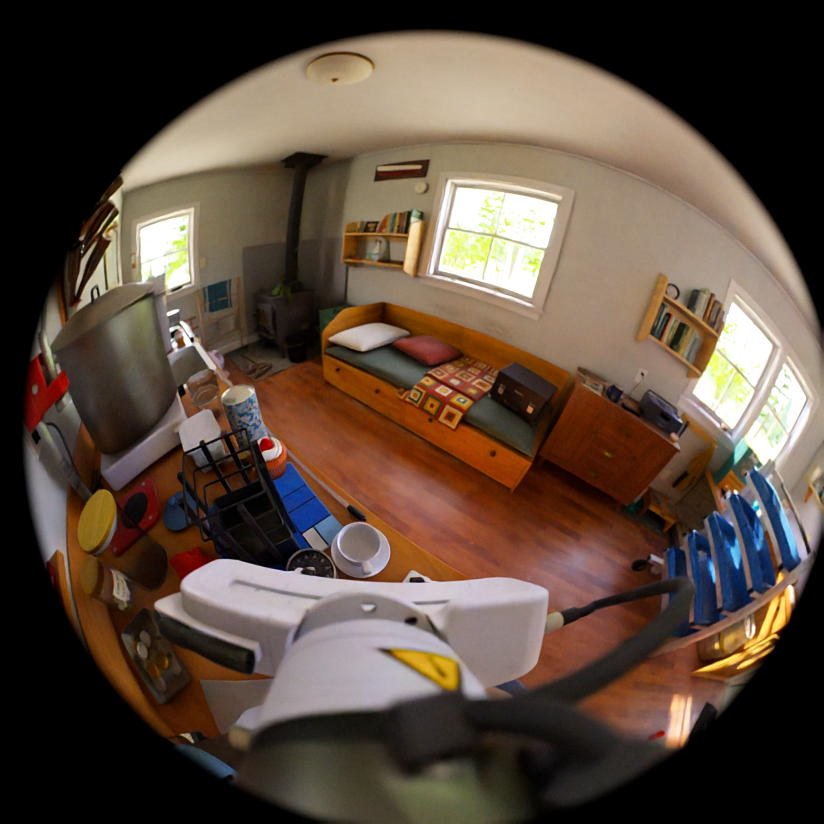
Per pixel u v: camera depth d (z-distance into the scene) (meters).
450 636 0.080
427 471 1.632
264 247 2.042
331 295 2.586
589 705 0.527
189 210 0.947
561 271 1.342
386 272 2.094
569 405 1.436
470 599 0.091
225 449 0.435
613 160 0.555
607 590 1.082
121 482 0.245
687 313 0.833
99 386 0.156
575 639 0.862
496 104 0.434
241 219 1.550
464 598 0.092
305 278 2.674
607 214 0.905
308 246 2.363
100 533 0.091
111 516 0.118
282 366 2.319
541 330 1.661
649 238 0.821
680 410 1.232
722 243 0.415
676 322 0.902
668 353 1.140
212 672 0.133
